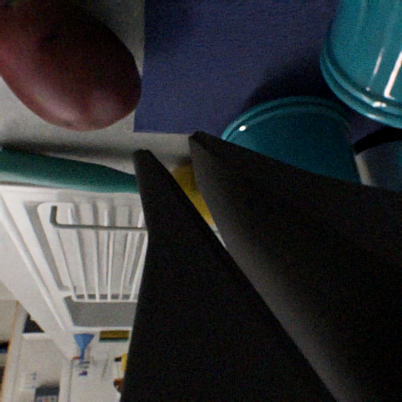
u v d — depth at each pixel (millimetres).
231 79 283
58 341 1430
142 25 240
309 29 247
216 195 68
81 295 1204
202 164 69
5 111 304
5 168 333
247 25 242
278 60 269
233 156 59
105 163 376
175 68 270
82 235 546
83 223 509
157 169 59
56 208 446
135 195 430
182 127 329
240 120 279
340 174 245
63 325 1122
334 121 268
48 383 4070
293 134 255
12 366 4060
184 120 321
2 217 464
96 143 347
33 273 667
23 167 335
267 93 298
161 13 231
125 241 573
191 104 304
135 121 320
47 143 343
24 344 4194
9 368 4058
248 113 274
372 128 343
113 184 354
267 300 64
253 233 59
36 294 809
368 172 336
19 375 4049
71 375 2122
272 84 289
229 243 71
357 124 337
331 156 250
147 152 67
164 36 246
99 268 684
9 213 458
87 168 348
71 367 2135
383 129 345
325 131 259
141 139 344
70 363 2141
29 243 547
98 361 2174
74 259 635
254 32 247
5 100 293
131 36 246
